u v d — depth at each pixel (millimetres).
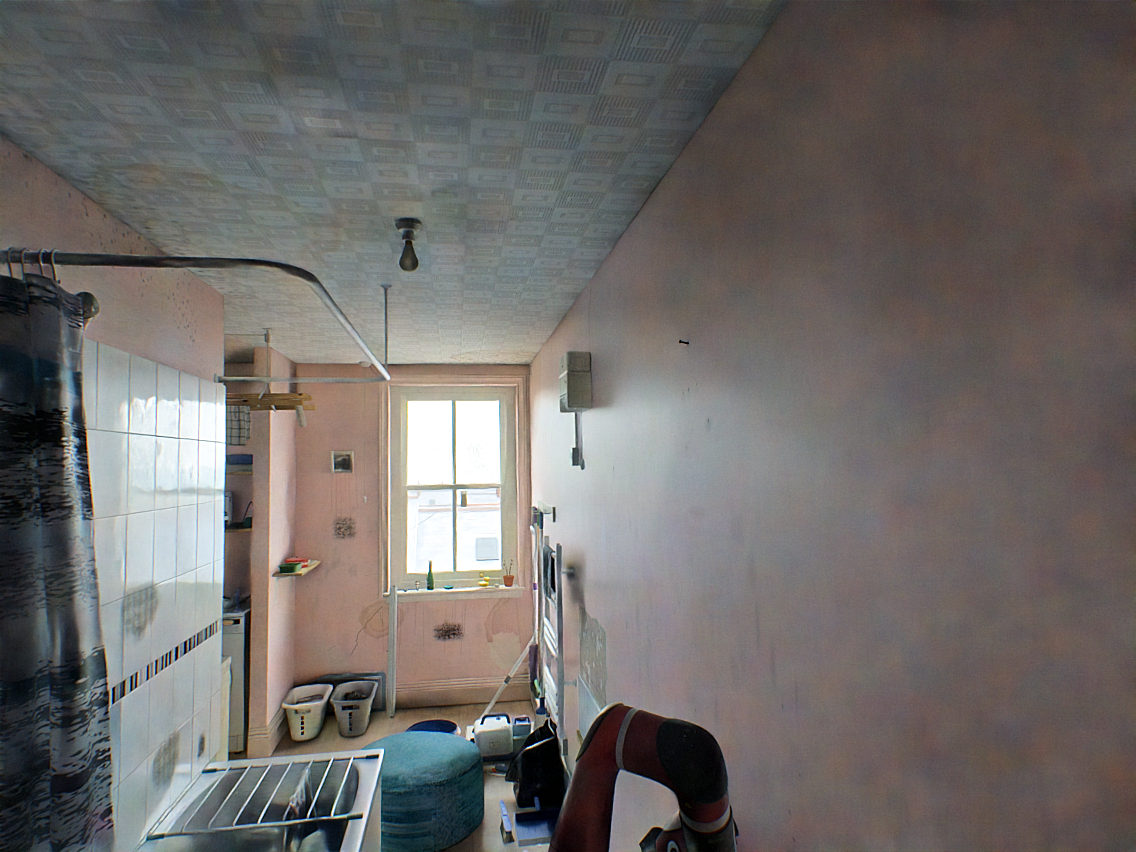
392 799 3280
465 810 3413
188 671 2767
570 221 2310
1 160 1683
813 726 1162
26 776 1254
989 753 783
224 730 3406
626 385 2405
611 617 2668
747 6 1245
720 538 1558
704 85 1497
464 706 5295
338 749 4544
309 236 2425
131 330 2321
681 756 1179
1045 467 704
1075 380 670
